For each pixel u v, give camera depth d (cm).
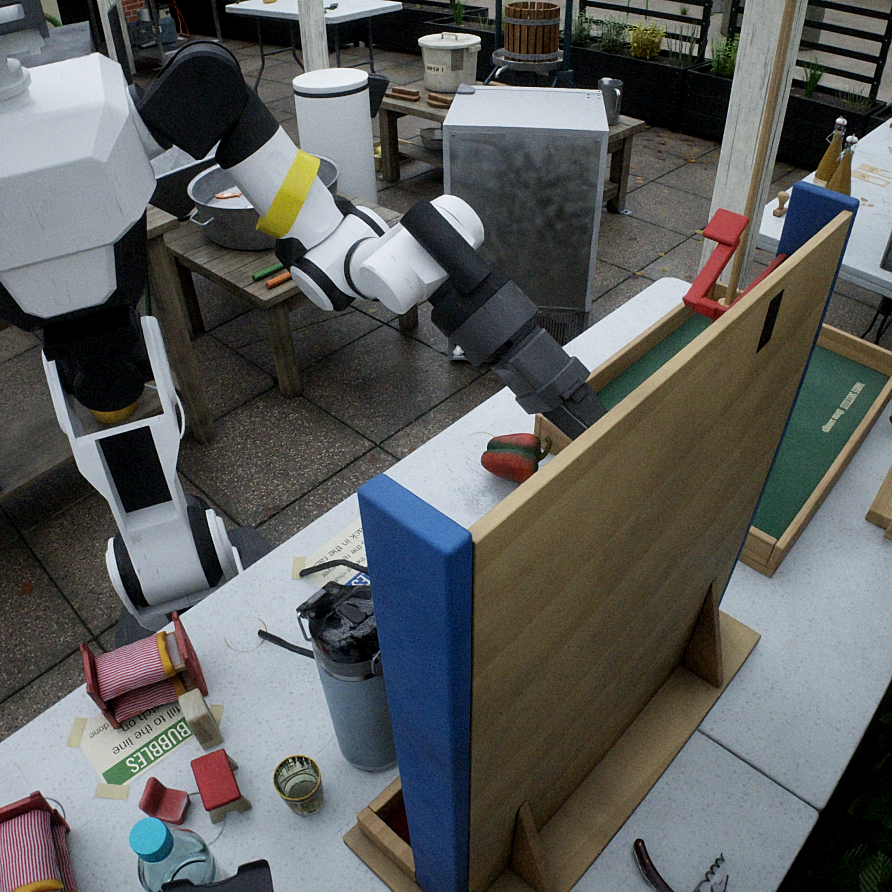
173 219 186.6
